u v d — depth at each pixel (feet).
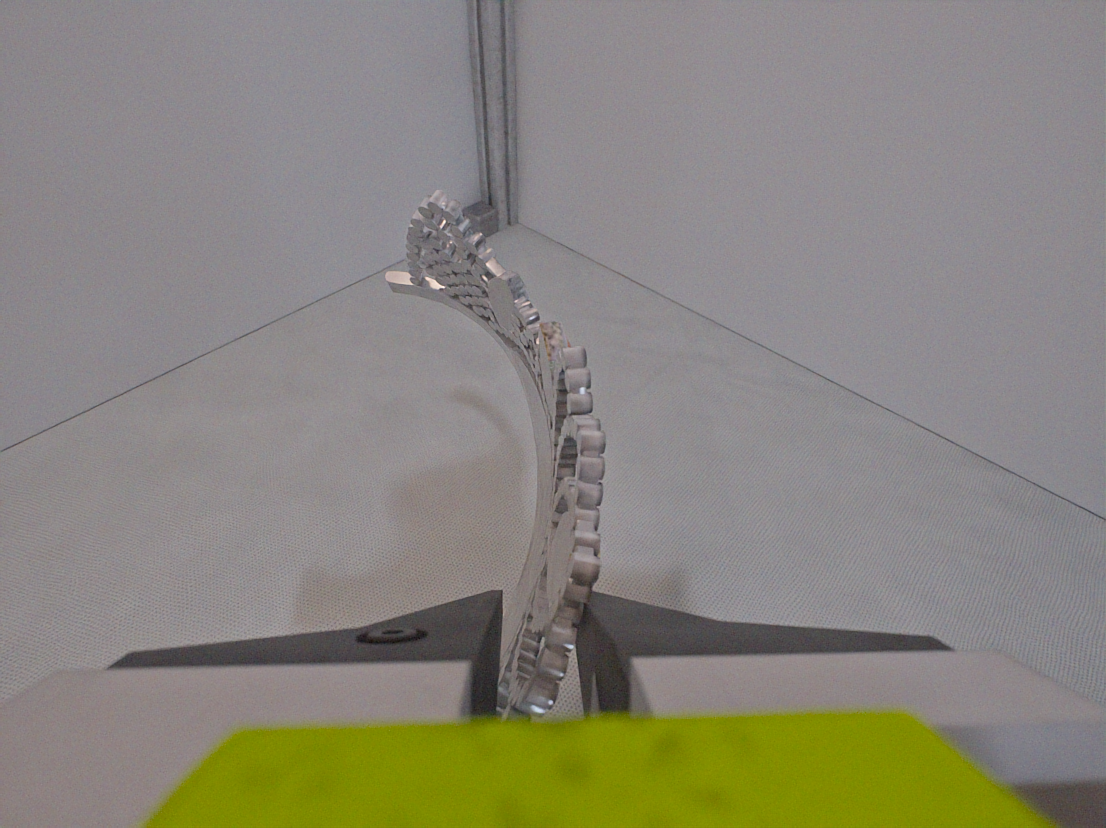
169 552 1.046
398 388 1.365
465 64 1.532
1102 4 0.787
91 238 1.101
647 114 1.365
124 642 0.932
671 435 1.297
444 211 0.423
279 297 1.490
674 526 1.129
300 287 1.522
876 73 1.009
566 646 0.267
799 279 1.343
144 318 1.259
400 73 1.403
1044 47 0.849
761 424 1.332
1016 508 1.195
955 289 1.124
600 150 1.523
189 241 1.242
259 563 1.038
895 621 1.012
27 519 1.080
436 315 1.567
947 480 1.239
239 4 1.076
